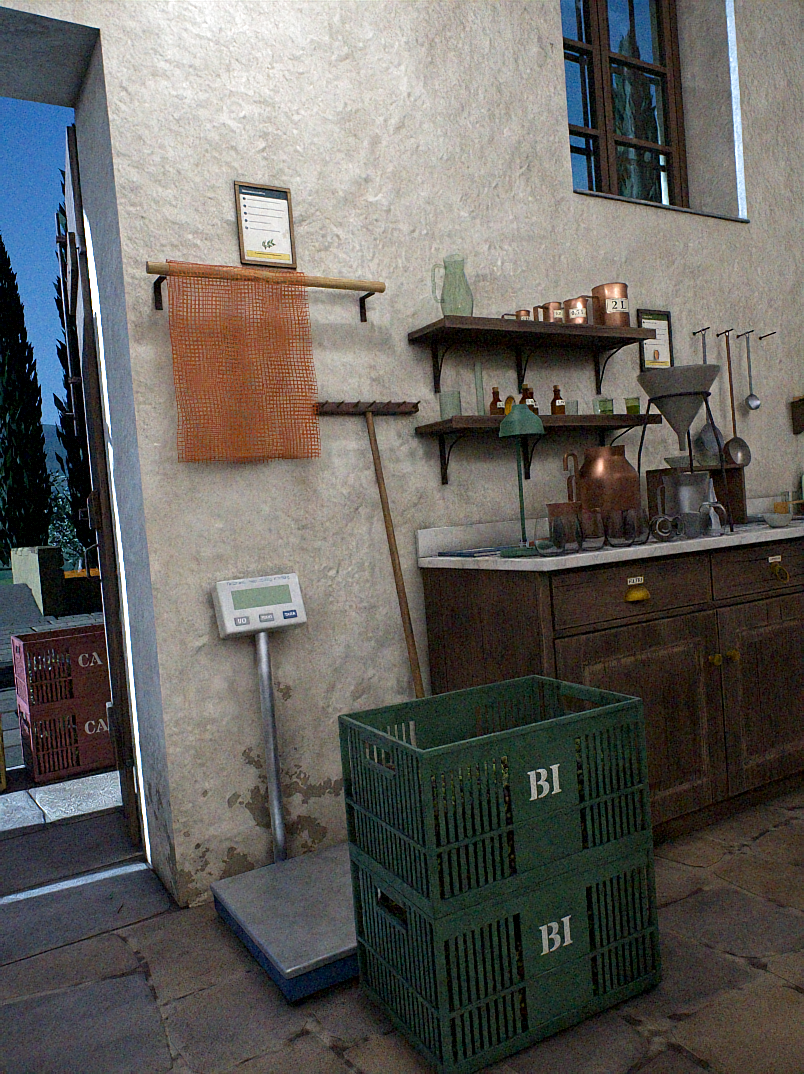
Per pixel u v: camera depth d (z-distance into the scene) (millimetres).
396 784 1515
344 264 2490
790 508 3570
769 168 3560
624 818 1642
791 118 3643
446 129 2690
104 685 3599
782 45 3615
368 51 2542
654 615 2329
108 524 2603
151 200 2195
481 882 1475
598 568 2220
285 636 2380
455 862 1448
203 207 2268
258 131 2354
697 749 2386
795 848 2279
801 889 2049
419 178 2633
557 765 1559
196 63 2263
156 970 1911
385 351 2561
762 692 2542
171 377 2218
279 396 2272
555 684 1895
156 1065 1569
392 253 2578
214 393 2278
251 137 2342
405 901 1516
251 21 2347
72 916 2216
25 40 2156
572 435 2957
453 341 2548
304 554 2413
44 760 3471
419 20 2640
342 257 2487
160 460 2200
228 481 2296
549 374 2904
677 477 2630
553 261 2919
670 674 2331
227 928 2082
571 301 2773
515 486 2820
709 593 2450
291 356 2398
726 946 1820
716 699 2430
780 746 2594
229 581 2222
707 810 2480
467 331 2527
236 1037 1635
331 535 2458
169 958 1959
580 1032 1567
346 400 2489
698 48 3613
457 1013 1443
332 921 1879
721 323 3384
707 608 2445
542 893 1540
